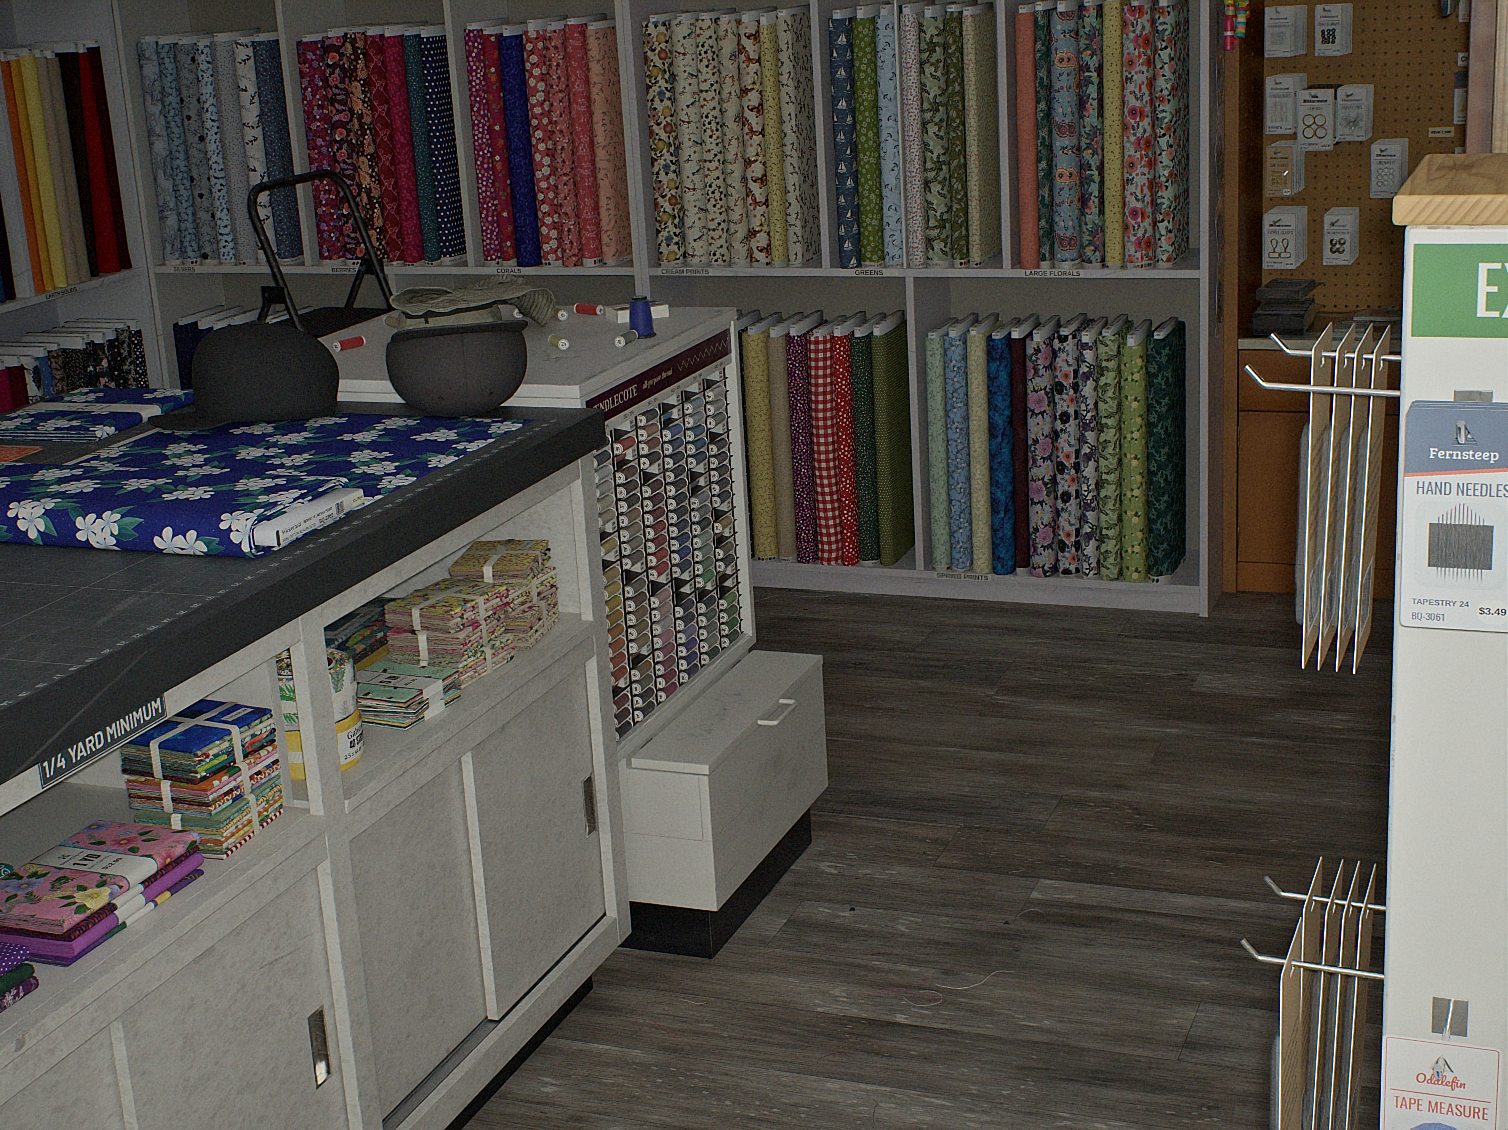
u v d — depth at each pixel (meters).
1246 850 3.777
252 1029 2.493
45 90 5.403
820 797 4.110
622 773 3.428
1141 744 4.270
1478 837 1.241
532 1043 3.241
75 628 2.297
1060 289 5.193
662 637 3.553
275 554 2.527
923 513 5.185
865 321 5.186
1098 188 4.803
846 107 4.950
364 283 5.889
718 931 3.518
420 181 5.421
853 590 5.317
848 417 5.183
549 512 3.224
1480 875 1.247
